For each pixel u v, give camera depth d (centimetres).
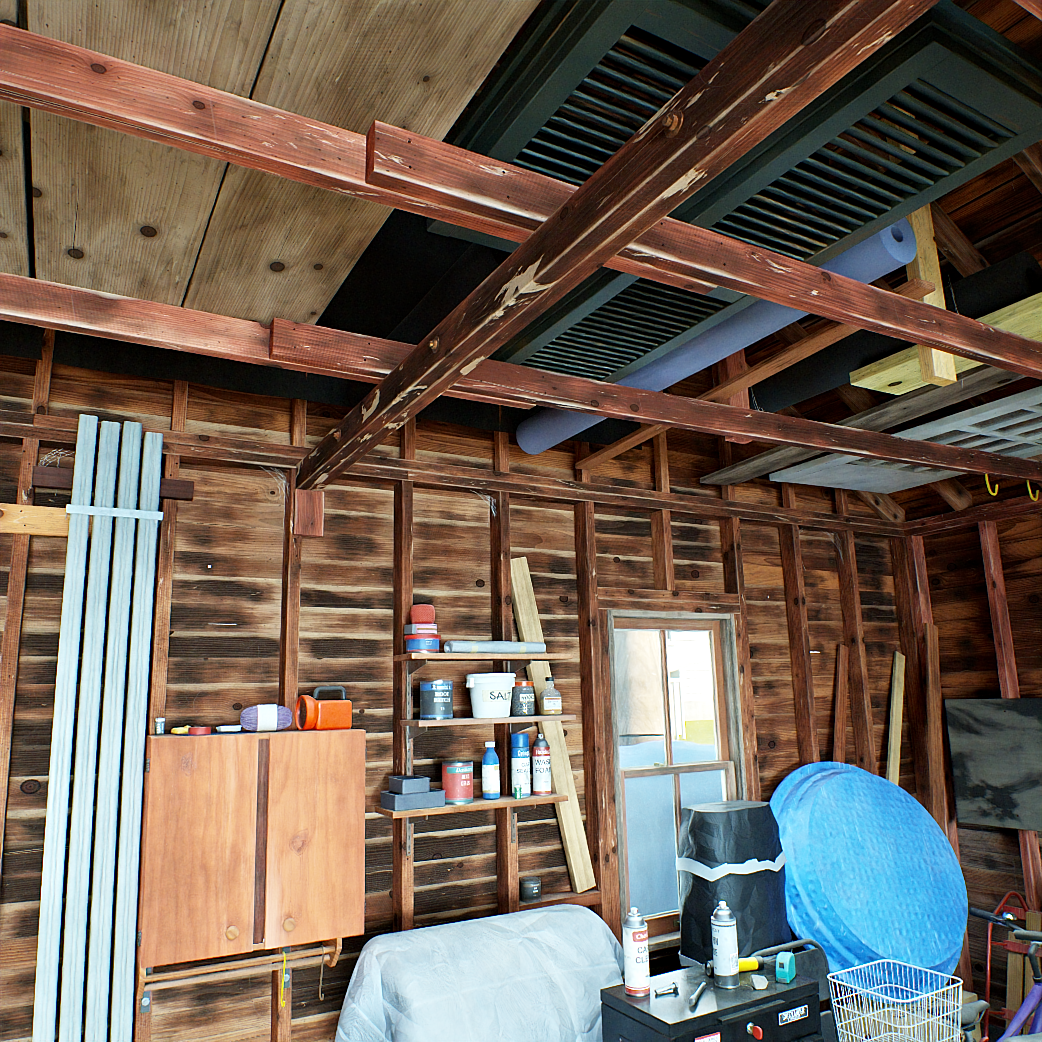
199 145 118.9
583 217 128.6
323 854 239.0
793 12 91.9
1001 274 209.0
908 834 346.5
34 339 247.0
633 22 110.1
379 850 278.6
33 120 125.4
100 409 261.3
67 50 110.2
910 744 423.3
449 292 195.8
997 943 360.3
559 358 223.2
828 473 360.8
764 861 302.1
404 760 279.4
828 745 393.9
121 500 240.7
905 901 325.3
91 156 134.4
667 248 154.3
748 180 145.6
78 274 171.9
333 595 287.9
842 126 131.5
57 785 216.7
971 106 127.2
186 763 225.7
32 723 235.8
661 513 358.2
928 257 207.4
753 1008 203.5
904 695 428.3
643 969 211.7
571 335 213.1
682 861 304.6
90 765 221.6
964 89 123.4
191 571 266.2
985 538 399.0
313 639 281.4
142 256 165.6
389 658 293.3
